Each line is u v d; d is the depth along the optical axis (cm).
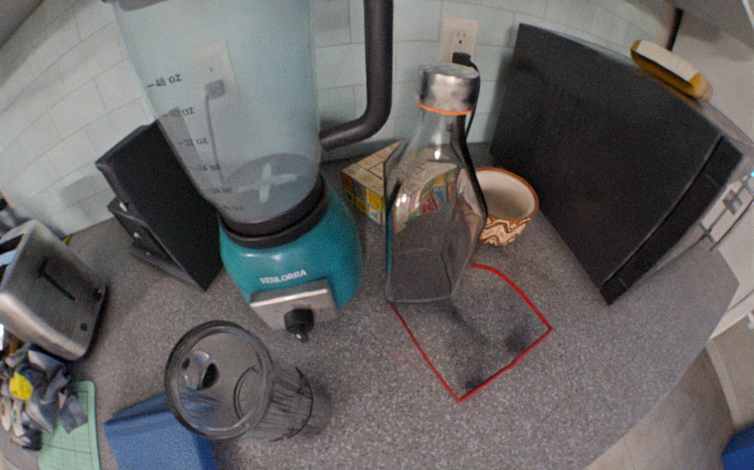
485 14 36.3
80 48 17.8
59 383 16.8
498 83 48.2
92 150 31.5
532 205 36.3
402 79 43.9
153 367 25.5
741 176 14.5
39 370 16.3
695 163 15.4
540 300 33.5
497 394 26.0
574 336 29.8
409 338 30.7
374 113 17.4
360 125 18.4
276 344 29.6
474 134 57.3
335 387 26.7
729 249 38.0
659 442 69.4
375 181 39.7
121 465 14.4
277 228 22.2
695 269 35.4
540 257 38.2
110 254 37.1
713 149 13.0
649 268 23.4
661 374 24.1
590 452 19.8
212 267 34.2
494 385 26.7
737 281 31.9
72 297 22.3
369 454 22.1
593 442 20.5
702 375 85.0
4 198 21.3
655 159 20.3
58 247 21.0
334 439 23.0
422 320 32.1
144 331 28.6
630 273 26.4
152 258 34.8
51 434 12.2
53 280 19.0
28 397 11.6
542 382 26.4
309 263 24.5
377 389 26.7
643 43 22.1
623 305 32.1
